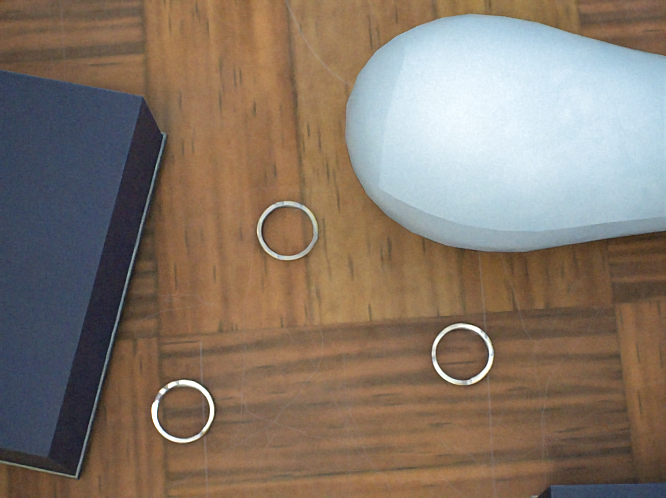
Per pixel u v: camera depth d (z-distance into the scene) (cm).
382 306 56.5
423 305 56.5
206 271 56.8
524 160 50.5
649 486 50.9
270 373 55.9
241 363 56.0
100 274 52.4
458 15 53.3
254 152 57.9
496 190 50.8
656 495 50.8
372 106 51.6
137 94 58.4
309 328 56.3
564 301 56.6
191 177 57.6
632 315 56.5
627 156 51.4
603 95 51.3
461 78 50.5
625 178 51.6
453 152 50.5
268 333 56.3
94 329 52.9
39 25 59.0
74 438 53.1
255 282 56.7
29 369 51.2
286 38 58.9
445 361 56.1
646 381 56.0
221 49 58.8
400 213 52.6
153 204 57.4
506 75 50.6
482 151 50.3
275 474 55.1
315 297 56.6
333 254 57.0
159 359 56.0
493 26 52.0
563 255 57.0
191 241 57.0
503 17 53.2
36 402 50.9
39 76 58.5
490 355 55.8
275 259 56.9
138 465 55.1
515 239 52.5
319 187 57.6
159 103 58.3
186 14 59.1
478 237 52.4
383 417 55.6
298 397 55.7
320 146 57.9
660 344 56.3
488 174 50.6
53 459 51.1
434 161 50.7
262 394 55.7
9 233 52.4
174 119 58.1
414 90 50.8
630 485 50.9
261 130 58.1
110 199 52.5
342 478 55.1
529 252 57.0
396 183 51.6
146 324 56.3
